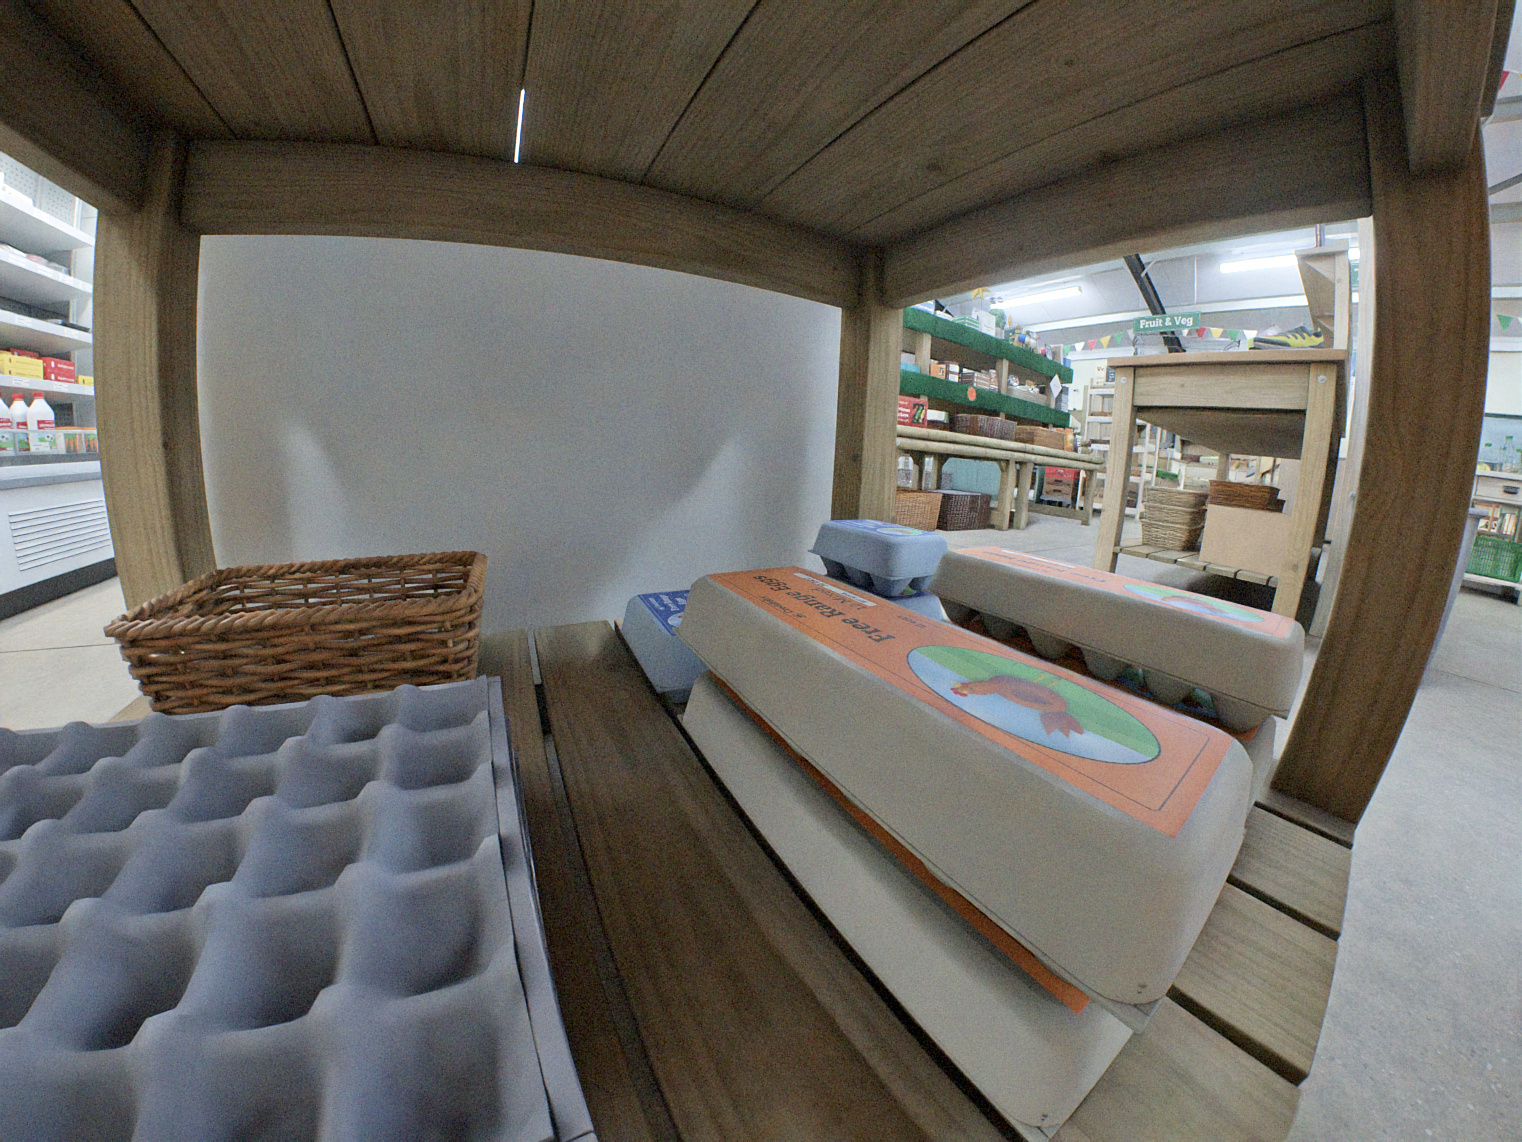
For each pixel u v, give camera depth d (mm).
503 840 151
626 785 301
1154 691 279
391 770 180
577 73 292
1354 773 218
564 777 303
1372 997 219
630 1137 107
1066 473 5373
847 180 461
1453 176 134
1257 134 238
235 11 153
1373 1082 159
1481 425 152
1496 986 168
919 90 307
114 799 119
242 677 240
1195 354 1226
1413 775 482
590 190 452
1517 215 1897
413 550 541
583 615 674
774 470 785
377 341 469
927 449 2719
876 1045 144
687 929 198
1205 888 86
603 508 658
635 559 697
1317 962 136
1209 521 1334
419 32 221
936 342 3084
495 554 595
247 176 282
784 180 473
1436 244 154
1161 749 121
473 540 578
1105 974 83
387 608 280
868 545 522
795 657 205
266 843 126
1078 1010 100
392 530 523
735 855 248
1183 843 85
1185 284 5698
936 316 2850
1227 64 199
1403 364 186
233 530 421
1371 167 173
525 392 573
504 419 568
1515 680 709
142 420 270
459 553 445
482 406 550
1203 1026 127
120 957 70
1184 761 114
